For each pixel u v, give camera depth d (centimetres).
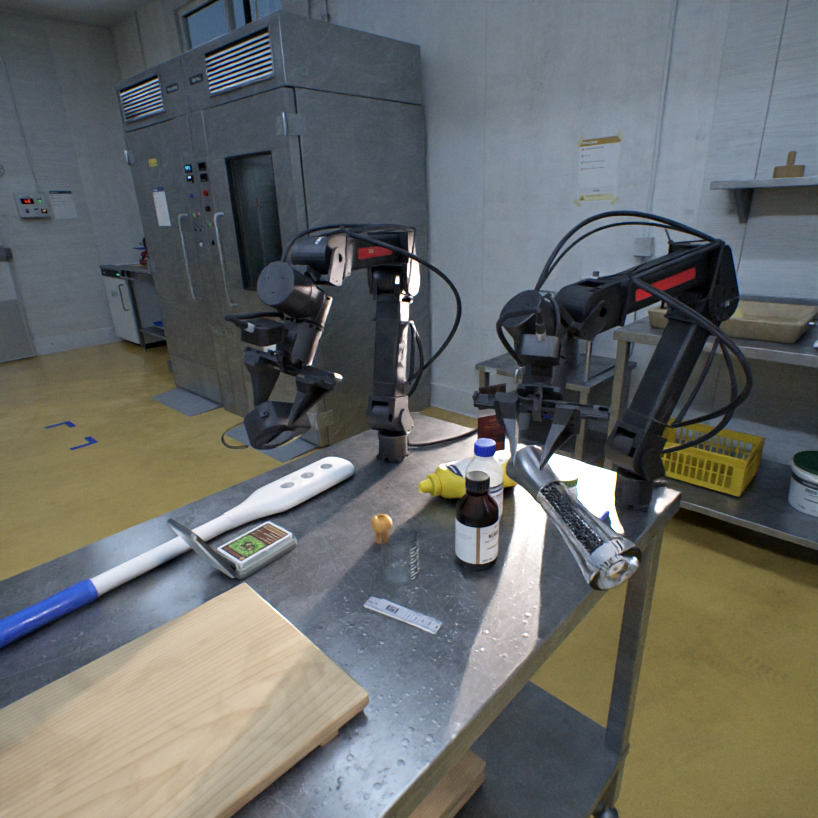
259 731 52.0
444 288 359.7
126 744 51.2
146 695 56.3
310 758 52.4
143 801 46.1
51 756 50.3
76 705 55.5
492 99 297.6
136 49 542.3
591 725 124.9
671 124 242.4
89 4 501.6
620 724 115.4
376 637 66.8
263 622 65.7
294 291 72.6
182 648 62.2
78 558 84.5
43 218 561.1
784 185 202.1
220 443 345.1
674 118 240.9
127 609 73.2
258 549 80.8
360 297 320.7
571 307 72.7
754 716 151.9
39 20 522.7
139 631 69.2
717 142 232.5
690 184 244.1
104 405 422.2
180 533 72.8
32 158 543.2
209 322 379.6
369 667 62.5
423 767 51.1
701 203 243.3
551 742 121.3
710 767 138.9
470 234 333.2
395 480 104.7
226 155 305.5
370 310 328.9
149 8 504.7
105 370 517.7
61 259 580.8
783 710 153.4
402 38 325.8
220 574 79.5
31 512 272.3
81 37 549.2
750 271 237.9
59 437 364.0
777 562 214.6
